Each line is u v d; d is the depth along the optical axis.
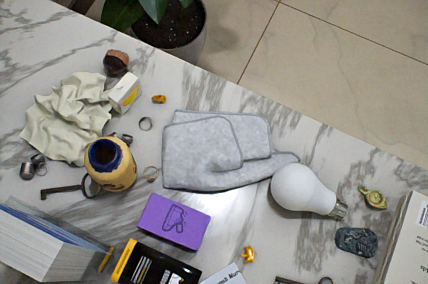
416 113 1.448
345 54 1.514
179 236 0.492
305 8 1.572
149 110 0.566
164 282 0.462
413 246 0.486
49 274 0.299
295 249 0.514
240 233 0.518
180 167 0.517
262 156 0.533
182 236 0.492
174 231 0.494
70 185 0.528
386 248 0.510
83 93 0.545
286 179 0.486
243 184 0.528
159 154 0.546
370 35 1.545
